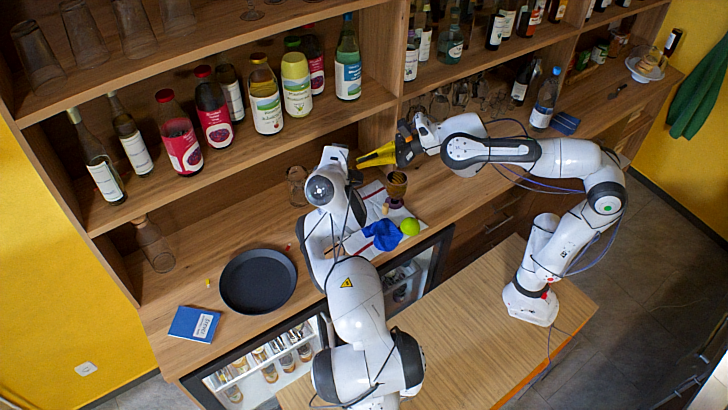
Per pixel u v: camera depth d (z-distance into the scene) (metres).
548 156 1.116
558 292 1.684
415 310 1.630
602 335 2.299
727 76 2.247
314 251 1.007
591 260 2.633
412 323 1.595
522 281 1.527
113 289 1.593
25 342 1.465
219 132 1.236
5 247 1.196
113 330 1.731
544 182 2.110
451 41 1.550
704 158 2.590
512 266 1.764
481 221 1.936
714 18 2.167
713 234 2.720
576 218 1.266
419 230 1.580
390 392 0.803
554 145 1.121
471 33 1.657
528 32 1.770
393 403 0.844
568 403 2.056
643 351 2.227
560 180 2.244
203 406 1.457
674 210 2.921
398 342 0.801
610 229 2.798
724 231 2.647
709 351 1.580
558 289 1.693
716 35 2.201
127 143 1.104
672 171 2.837
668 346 2.240
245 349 1.368
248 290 1.440
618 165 1.137
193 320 1.355
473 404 1.400
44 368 1.608
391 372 0.783
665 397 1.607
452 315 1.618
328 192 1.003
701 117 2.457
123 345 1.829
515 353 1.519
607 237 2.754
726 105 2.325
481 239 2.081
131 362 1.938
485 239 2.115
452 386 1.441
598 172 1.129
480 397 1.415
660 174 2.930
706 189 2.659
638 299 2.447
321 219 1.046
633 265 2.608
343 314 0.795
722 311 2.028
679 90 2.523
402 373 0.786
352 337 0.795
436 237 1.668
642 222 2.842
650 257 2.649
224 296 1.408
